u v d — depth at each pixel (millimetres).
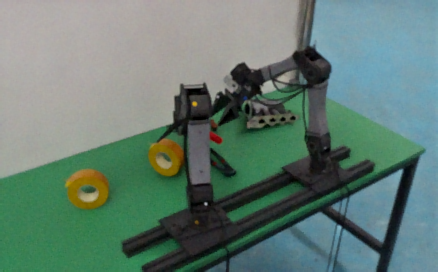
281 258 2697
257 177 1942
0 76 1716
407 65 4967
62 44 1799
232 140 2162
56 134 1939
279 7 2353
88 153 2039
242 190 1803
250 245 1703
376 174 1999
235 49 2301
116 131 2101
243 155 2067
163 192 1843
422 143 3739
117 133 2109
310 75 1740
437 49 5360
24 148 1884
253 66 2417
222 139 1969
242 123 2287
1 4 1619
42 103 1850
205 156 1544
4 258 1542
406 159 2100
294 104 2460
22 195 1800
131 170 1951
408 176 2218
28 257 1549
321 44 5362
